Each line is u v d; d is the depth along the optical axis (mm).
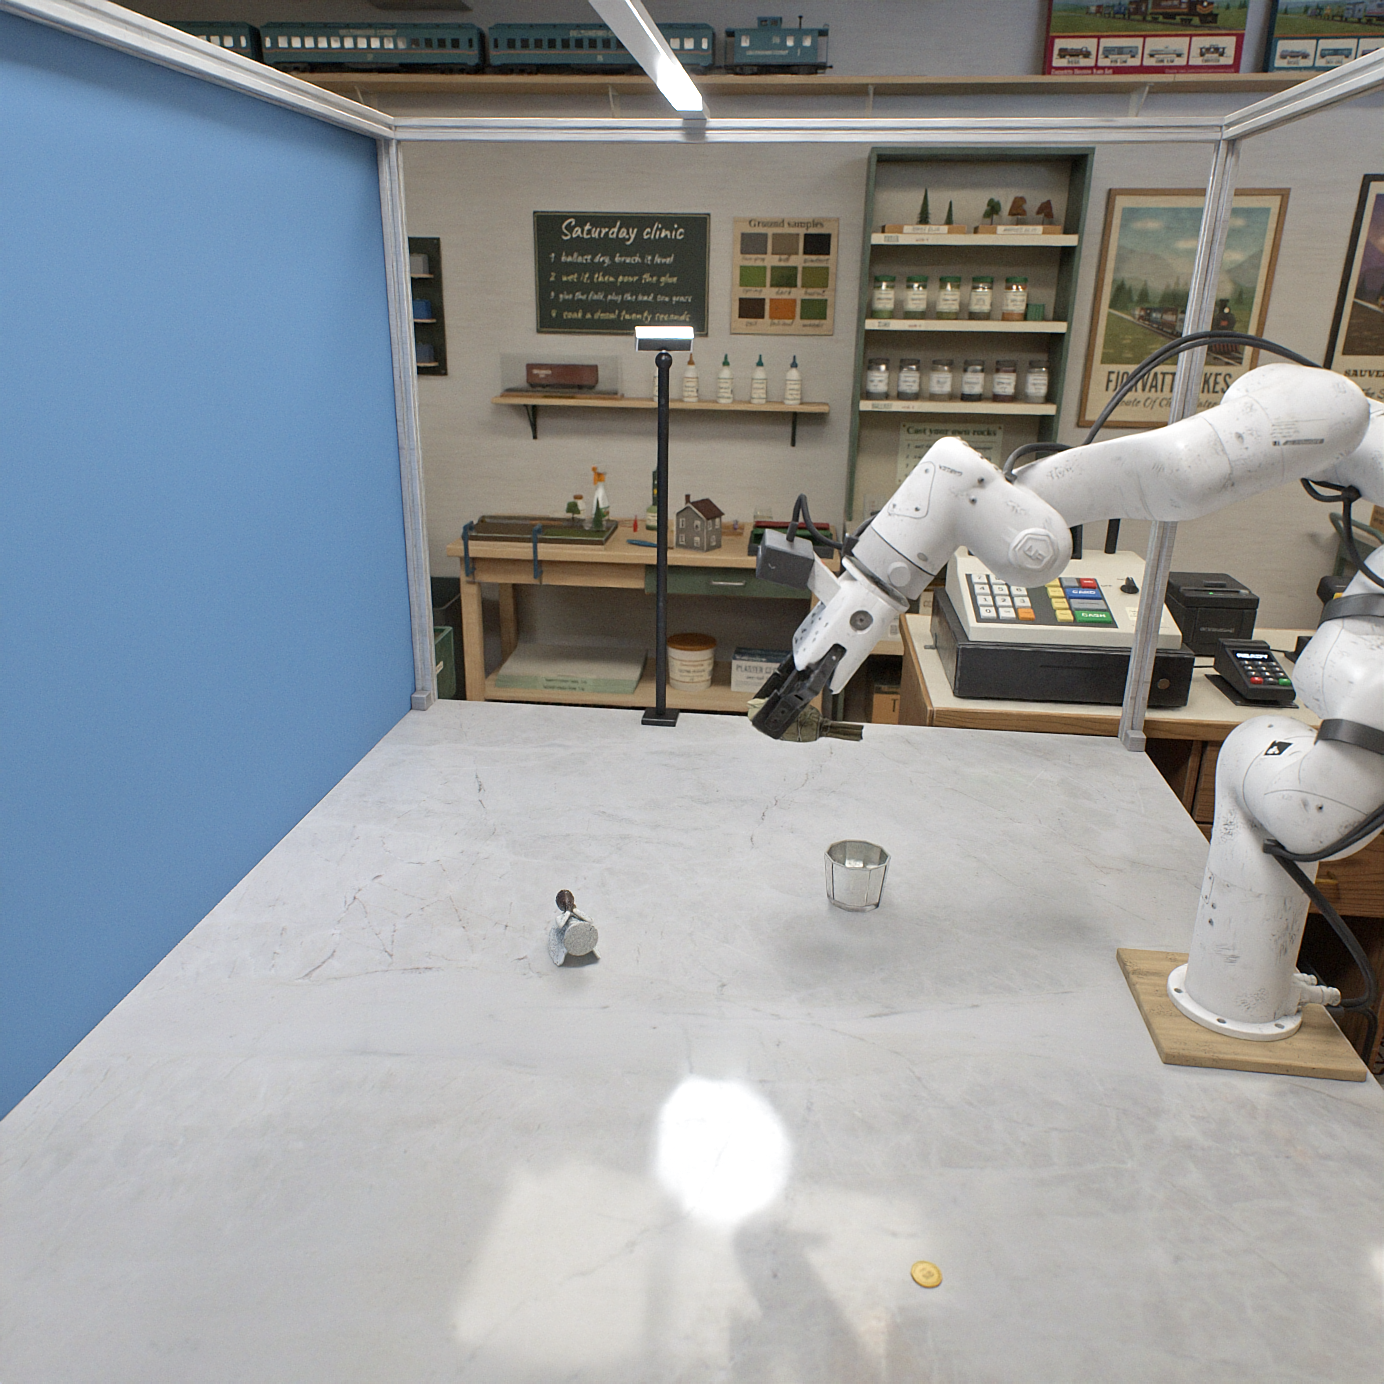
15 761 998
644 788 1690
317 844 1506
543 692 3982
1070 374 3928
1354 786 965
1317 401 933
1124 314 3842
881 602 989
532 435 4182
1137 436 991
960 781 1734
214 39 3690
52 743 1045
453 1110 1026
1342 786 967
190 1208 916
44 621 1026
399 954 1262
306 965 1240
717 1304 837
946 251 3814
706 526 3665
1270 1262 884
